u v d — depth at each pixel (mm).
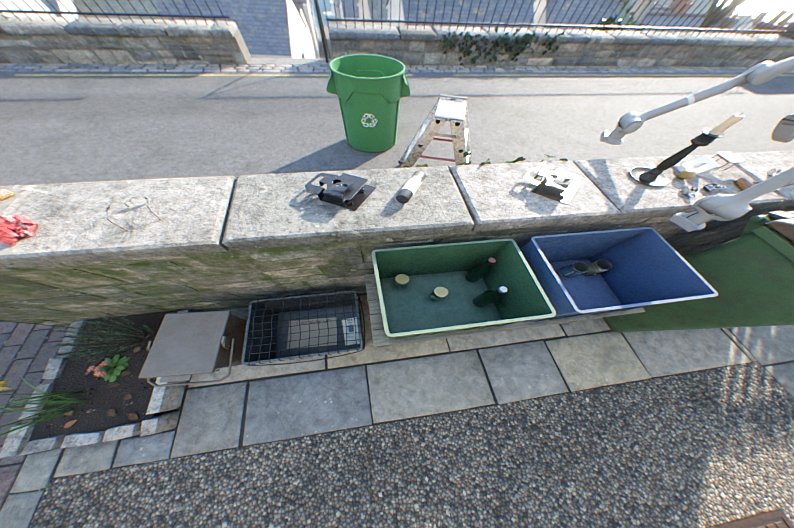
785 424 1352
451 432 1257
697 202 837
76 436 1092
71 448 1147
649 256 1015
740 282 977
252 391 1310
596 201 943
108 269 869
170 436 1190
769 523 1125
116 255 750
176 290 1145
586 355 1502
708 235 1393
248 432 1213
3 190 807
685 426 1321
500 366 1443
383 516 1076
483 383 1386
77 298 1082
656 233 981
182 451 1161
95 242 728
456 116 1628
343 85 1933
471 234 967
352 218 832
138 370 1267
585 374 1441
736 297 998
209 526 1034
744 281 965
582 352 1511
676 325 1231
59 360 1246
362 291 1604
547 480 1171
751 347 1583
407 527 1061
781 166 1140
